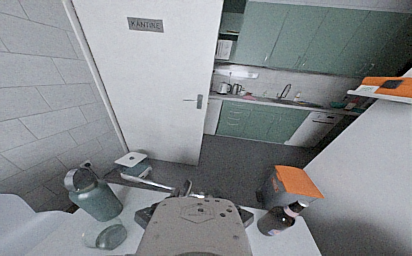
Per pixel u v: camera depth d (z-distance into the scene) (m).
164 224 0.122
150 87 1.010
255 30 1.544
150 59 0.880
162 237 0.106
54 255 0.311
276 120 2.009
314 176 1.067
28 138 0.710
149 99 1.079
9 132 0.640
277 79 2.112
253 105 1.906
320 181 0.999
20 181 0.721
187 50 0.817
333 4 1.527
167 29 0.763
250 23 1.511
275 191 1.028
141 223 0.154
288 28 1.493
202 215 0.140
